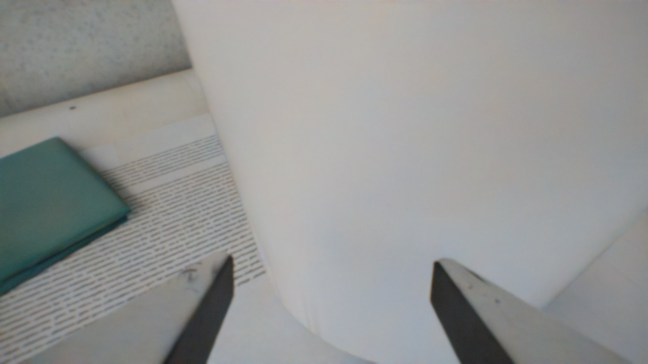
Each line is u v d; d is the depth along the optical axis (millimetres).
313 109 105
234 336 243
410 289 155
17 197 313
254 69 109
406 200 117
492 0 71
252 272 277
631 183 111
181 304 70
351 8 80
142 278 276
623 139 94
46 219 295
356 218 132
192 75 498
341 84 95
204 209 323
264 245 206
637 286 260
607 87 82
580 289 260
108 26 446
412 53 83
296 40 93
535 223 118
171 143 392
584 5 70
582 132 91
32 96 450
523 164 99
